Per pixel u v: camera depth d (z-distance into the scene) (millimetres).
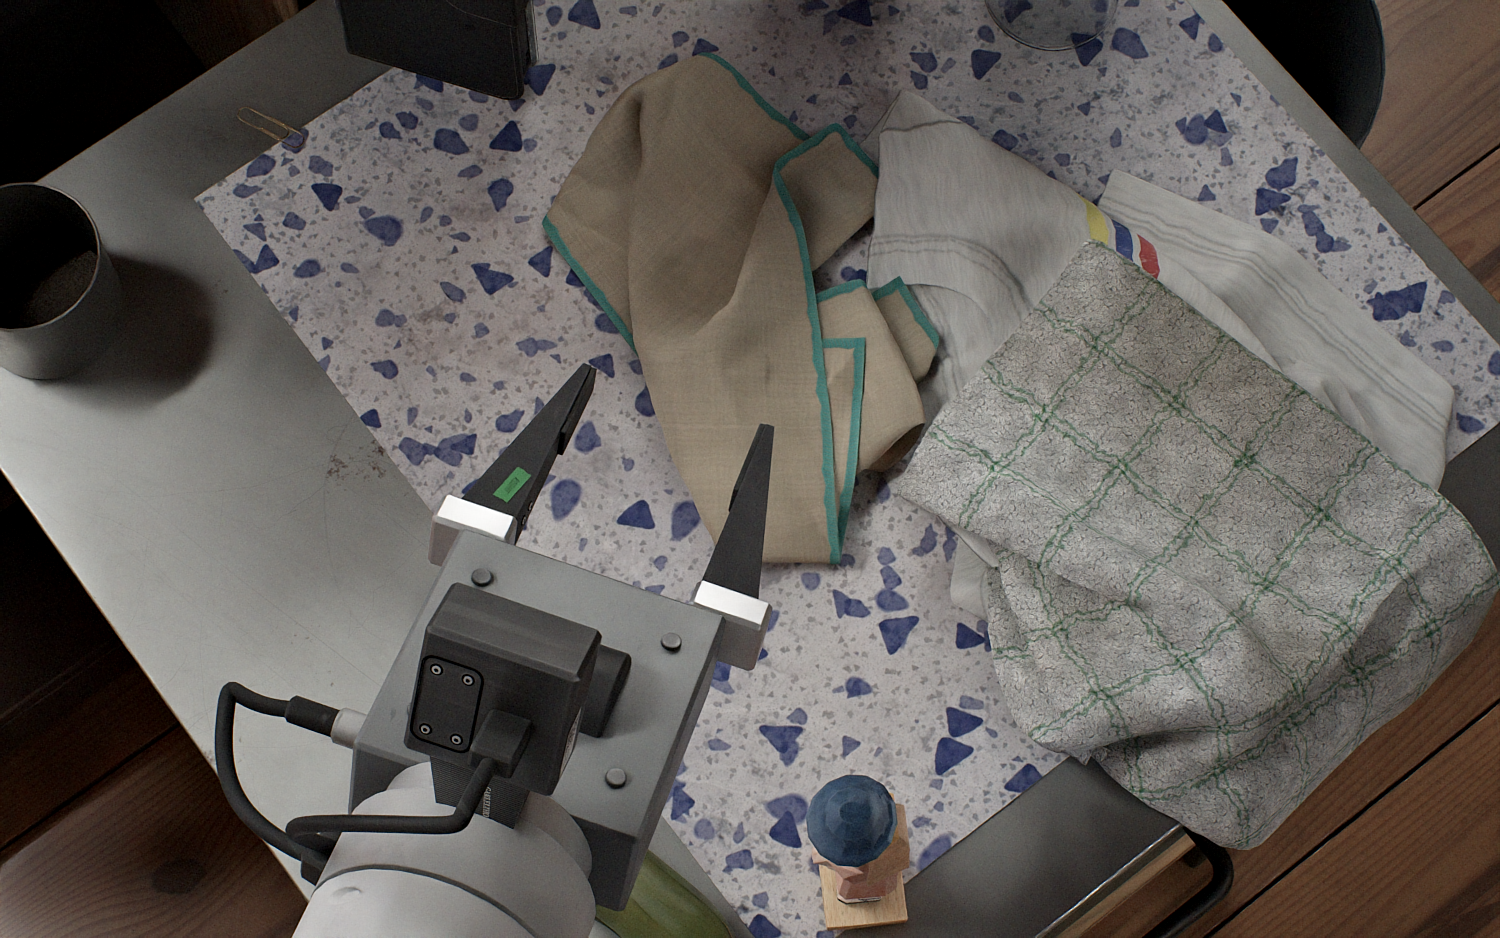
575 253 1148
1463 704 1904
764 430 871
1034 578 1079
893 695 1089
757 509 846
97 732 1877
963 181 1149
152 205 1155
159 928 1833
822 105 1176
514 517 823
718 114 1165
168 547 1104
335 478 1116
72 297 1127
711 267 1144
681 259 1145
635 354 1136
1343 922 1851
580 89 1176
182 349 1133
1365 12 1706
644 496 1115
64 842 1851
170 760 1872
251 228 1151
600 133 1157
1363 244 1159
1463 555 1100
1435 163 2043
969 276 1141
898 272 1147
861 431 1111
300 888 1060
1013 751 1083
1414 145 2048
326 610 1097
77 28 1279
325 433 1122
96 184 1157
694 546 1108
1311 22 1781
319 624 1095
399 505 1112
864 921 1052
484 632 676
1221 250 1151
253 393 1127
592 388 882
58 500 1110
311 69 1178
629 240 1146
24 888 1841
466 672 677
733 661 824
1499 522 1120
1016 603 1077
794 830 1070
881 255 1149
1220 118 1178
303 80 1176
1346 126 1737
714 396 1107
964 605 1097
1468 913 1855
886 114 1173
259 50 1180
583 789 751
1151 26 1192
